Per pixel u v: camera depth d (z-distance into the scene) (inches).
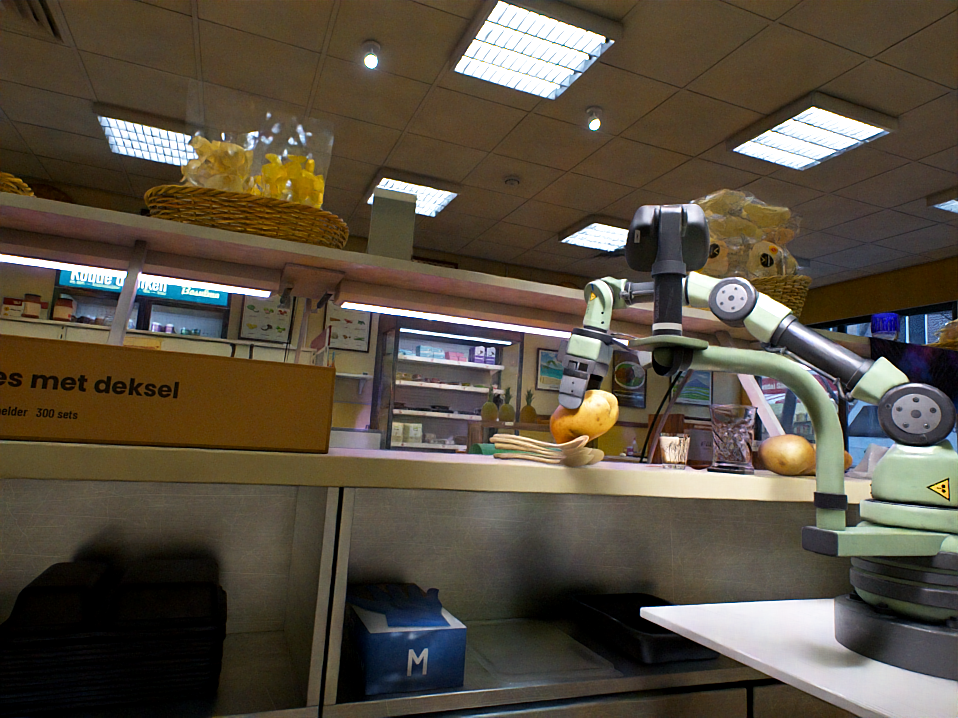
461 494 43.41
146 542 36.10
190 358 27.80
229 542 37.69
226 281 50.09
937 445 29.20
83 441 25.92
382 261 48.55
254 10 116.70
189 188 43.89
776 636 30.45
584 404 39.07
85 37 129.00
